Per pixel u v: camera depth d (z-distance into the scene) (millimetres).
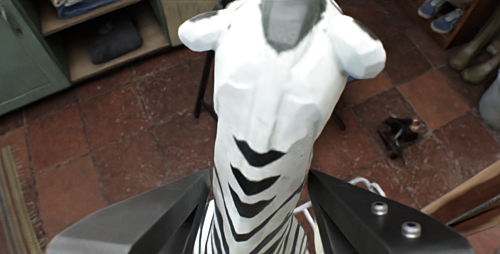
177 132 1562
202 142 1537
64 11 1344
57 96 1668
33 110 1629
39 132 1567
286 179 108
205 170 140
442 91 1667
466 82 1696
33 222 1356
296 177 111
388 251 69
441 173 1452
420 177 1445
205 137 1549
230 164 105
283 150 95
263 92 86
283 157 97
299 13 83
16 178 1450
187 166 1482
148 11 1799
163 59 1772
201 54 1785
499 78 1409
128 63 1738
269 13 83
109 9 1393
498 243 1292
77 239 73
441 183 1429
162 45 1676
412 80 1700
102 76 1724
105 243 73
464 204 628
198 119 1594
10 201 1395
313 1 85
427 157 1491
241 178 103
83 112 1620
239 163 101
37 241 1316
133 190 1429
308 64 84
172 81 1701
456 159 1483
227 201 120
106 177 1457
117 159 1499
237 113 93
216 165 123
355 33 78
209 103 1640
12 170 1468
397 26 1892
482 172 564
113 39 1632
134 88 1684
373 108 1618
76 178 1455
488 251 1278
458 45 1824
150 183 1444
